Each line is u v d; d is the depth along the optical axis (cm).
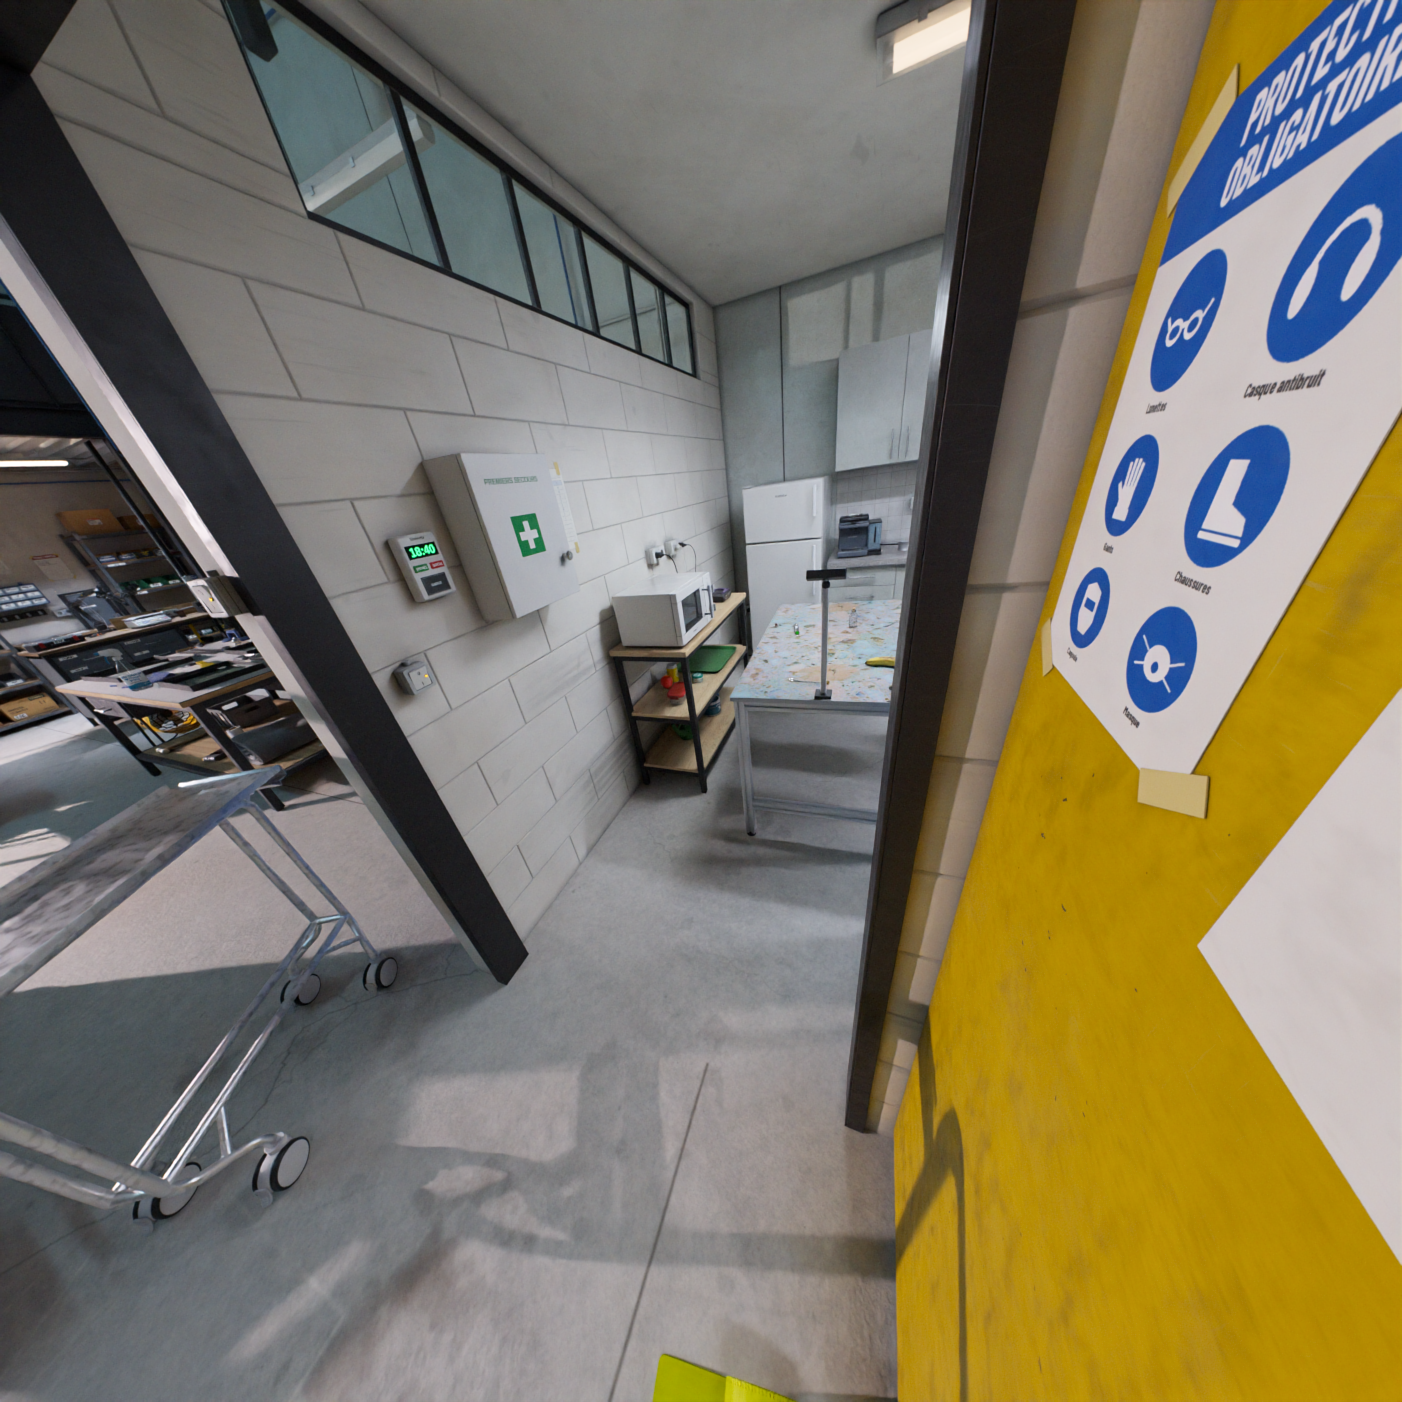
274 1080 136.9
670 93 130.9
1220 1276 16.2
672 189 173.1
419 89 111.7
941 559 38.5
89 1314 98.7
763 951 152.7
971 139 26.5
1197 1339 17.0
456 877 131.1
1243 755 17.0
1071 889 29.4
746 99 136.9
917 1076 78.3
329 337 96.0
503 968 152.1
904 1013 77.5
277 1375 88.1
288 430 90.6
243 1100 133.1
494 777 148.9
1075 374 30.7
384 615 111.2
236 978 171.7
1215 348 20.1
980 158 26.7
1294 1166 14.0
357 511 103.7
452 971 161.9
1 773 396.1
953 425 33.6
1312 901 14.0
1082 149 25.9
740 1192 102.0
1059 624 34.3
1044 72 24.5
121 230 69.3
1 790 362.6
